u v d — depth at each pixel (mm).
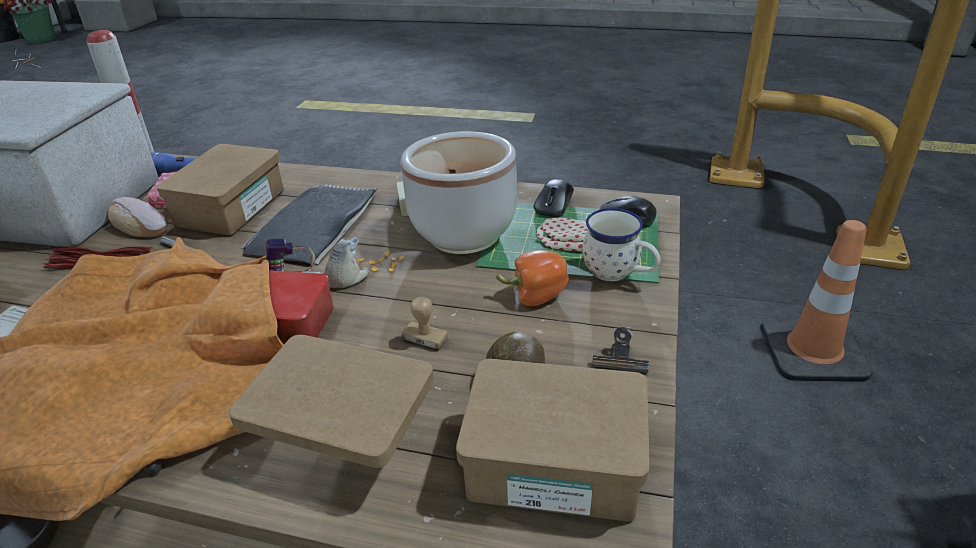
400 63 4478
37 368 908
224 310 947
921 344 2046
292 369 806
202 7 5718
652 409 850
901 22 4476
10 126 1153
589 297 1046
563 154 3237
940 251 2451
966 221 2615
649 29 4926
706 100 3743
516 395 757
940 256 2425
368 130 3568
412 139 3449
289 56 4717
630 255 1029
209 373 925
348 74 4337
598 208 1269
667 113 3608
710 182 2951
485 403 749
